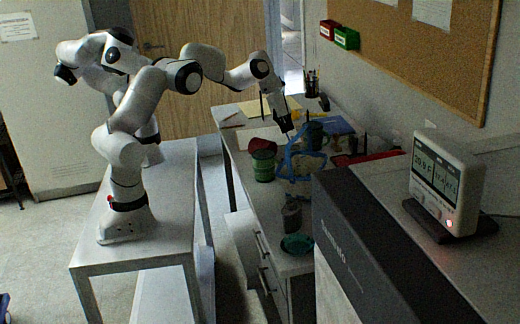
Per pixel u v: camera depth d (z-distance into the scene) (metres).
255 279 2.379
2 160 3.369
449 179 0.519
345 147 2.035
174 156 2.282
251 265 2.426
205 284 2.457
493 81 1.280
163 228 1.754
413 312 0.462
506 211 0.593
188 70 1.613
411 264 0.522
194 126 3.938
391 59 1.787
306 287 1.492
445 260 0.523
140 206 1.692
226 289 2.627
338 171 0.718
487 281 0.489
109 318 2.507
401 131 1.848
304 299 1.513
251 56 1.989
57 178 3.560
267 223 1.587
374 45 1.904
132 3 3.401
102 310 2.564
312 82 2.629
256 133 2.233
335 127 2.199
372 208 0.624
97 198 1.989
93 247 1.686
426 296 0.478
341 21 2.190
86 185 3.687
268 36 3.802
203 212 2.638
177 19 3.523
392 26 1.732
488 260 0.517
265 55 2.011
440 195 0.544
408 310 0.466
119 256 1.628
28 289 2.766
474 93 1.343
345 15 2.132
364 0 1.917
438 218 0.553
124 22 3.582
